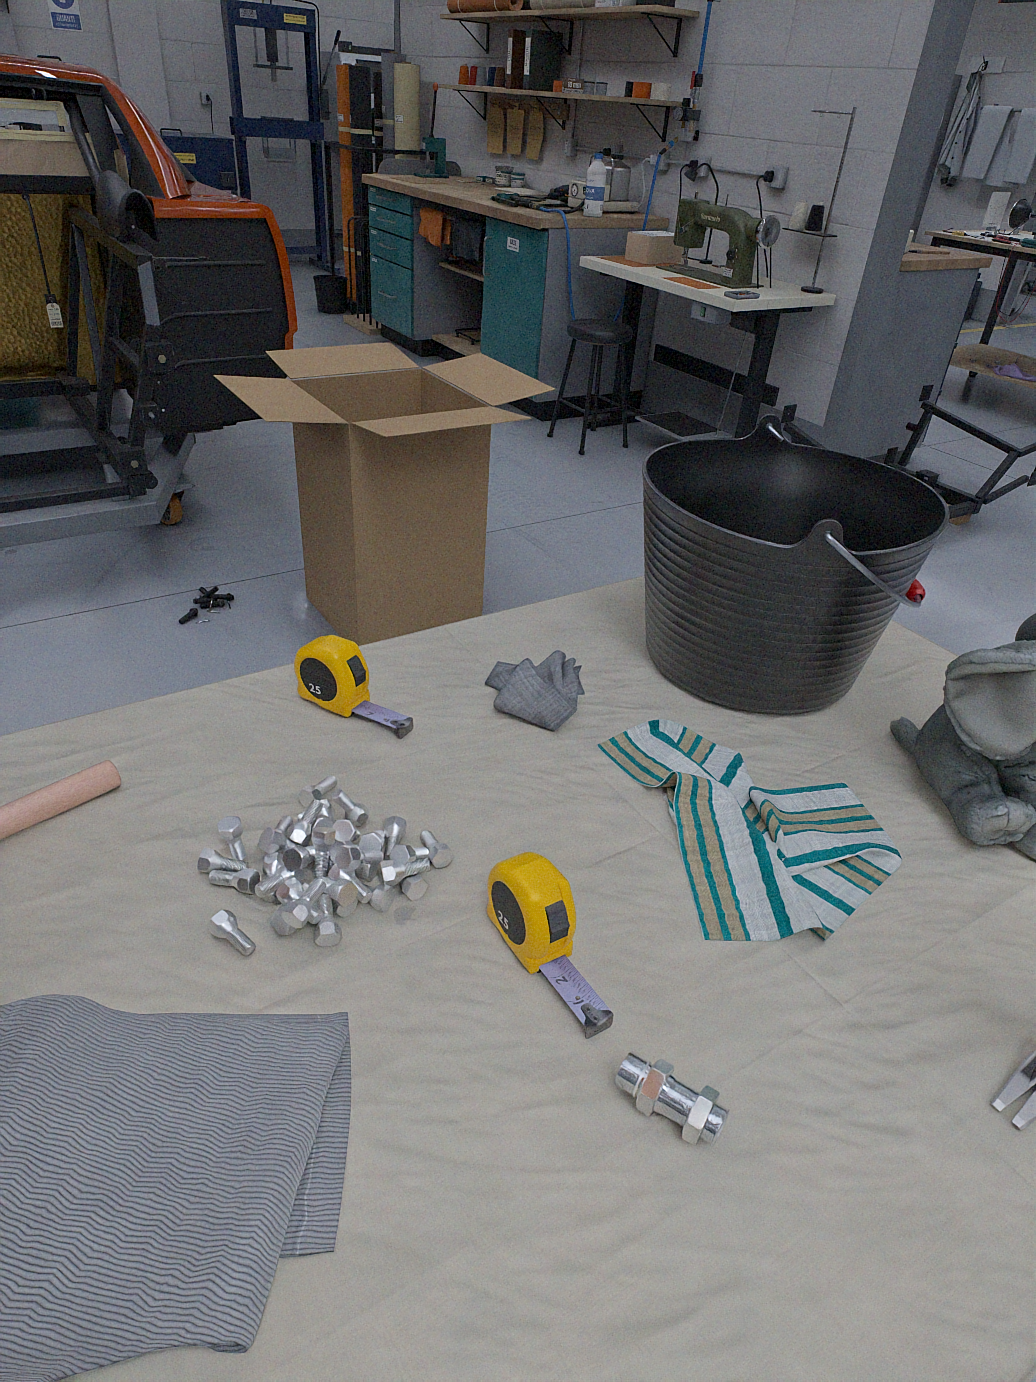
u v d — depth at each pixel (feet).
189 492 10.942
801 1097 1.986
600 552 10.296
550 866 2.180
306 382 7.782
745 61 11.808
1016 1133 1.949
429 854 2.476
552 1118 1.905
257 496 10.982
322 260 24.294
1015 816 2.568
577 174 15.180
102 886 2.357
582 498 11.661
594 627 3.701
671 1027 2.114
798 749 3.082
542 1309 1.603
